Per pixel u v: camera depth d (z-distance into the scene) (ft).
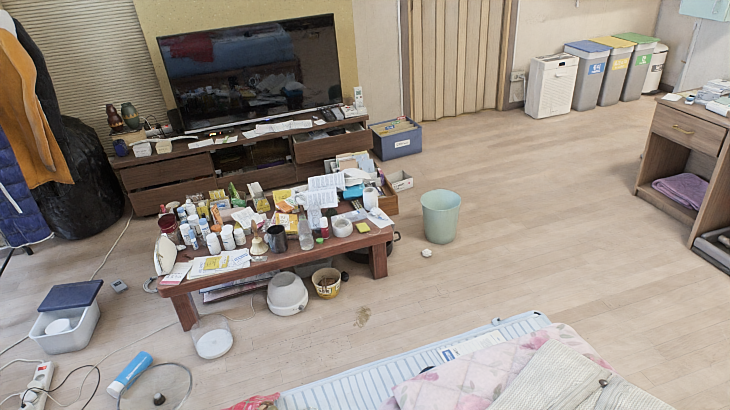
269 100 9.963
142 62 9.733
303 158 9.919
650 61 12.959
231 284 7.558
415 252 8.327
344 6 10.312
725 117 7.350
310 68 9.898
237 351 6.709
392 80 12.052
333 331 6.896
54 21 8.923
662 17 13.498
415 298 7.351
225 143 9.557
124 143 9.254
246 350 6.713
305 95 10.153
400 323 6.933
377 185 9.723
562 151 11.172
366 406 3.818
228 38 9.115
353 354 6.511
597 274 7.508
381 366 4.137
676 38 13.234
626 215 8.801
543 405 2.952
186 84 9.292
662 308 6.806
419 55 12.254
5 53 6.020
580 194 9.528
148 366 6.598
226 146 9.595
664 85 13.909
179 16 9.421
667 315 6.688
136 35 9.461
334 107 10.532
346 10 10.367
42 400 6.134
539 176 10.259
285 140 10.810
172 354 6.751
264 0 9.757
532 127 12.456
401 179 10.562
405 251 8.372
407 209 9.529
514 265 7.838
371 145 10.272
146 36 9.414
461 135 12.358
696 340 6.287
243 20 9.821
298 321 7.118
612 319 6.700
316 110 10.718
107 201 9.528
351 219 7.386
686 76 9.063
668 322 6.580
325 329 6.941
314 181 7.937
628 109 12.998
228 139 9.661
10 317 7.667
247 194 10.517
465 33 12.380
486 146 11.698
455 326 6.805
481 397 3.200
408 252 8.342
